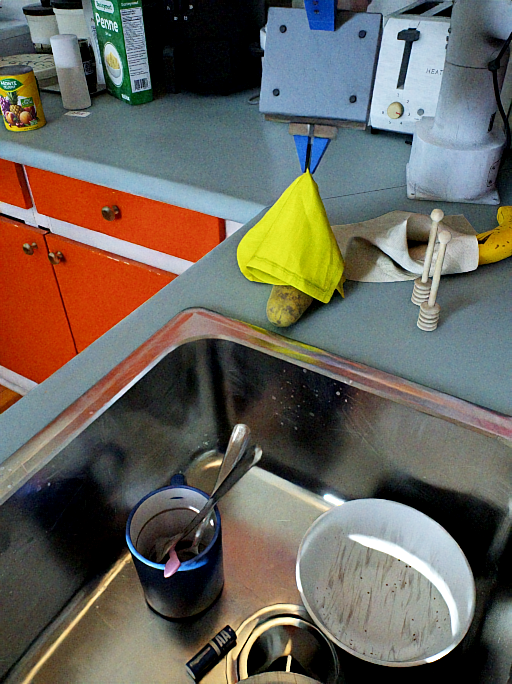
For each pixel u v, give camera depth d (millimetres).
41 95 1276
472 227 755
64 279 1258
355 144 1001
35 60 1413
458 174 790
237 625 526
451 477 520
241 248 683
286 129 1069
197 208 875
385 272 663
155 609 531
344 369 540
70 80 1151
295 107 535
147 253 1090
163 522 555
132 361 553
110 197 1028
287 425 604
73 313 1318
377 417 531
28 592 487
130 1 1094
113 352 571
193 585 494
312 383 553
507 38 694
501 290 642
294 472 637
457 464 509
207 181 891
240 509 622
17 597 477
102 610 538
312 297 606
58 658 506
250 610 536
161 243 1024
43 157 1004
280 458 640
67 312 1329
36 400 519
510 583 447
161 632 522
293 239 576
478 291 641
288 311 577
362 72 515
